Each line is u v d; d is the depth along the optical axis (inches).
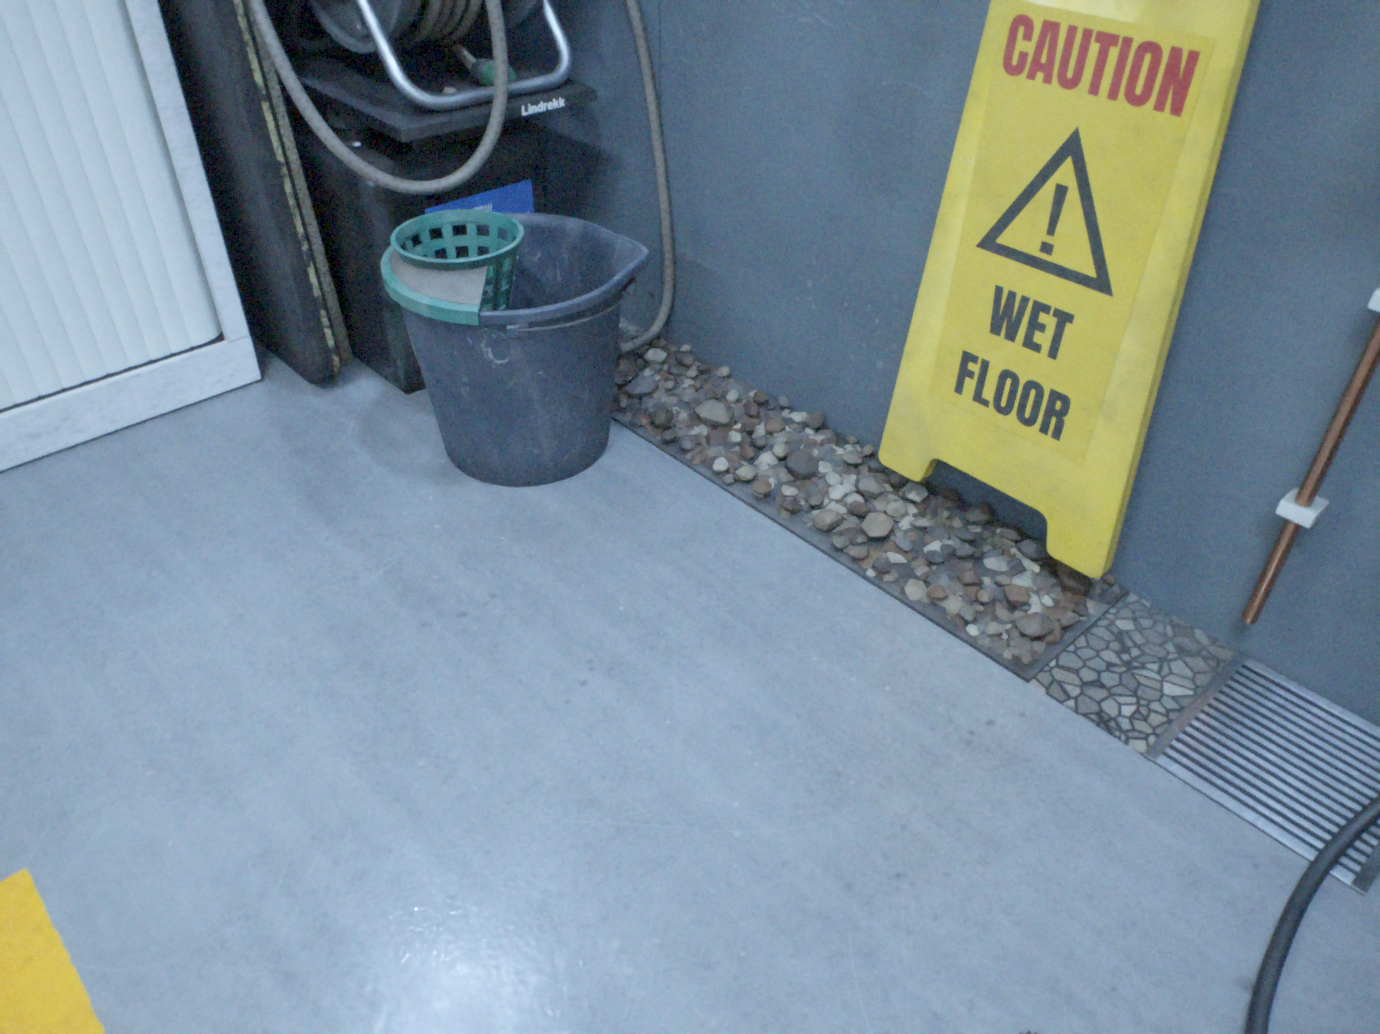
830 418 55.58
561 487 51.54
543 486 51.59
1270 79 33.56
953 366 43.95
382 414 56.64
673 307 61.70
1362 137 32.35
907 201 46.07
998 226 39.85
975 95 38.50
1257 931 33.12
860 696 40.83
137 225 51.40
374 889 33.91
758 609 44.71
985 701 40.70
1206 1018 30.88
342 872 34.38
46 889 33.76
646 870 34.59
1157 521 43.39
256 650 42.40
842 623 44.09
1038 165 37.70
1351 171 32.95
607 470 52.74
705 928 32.97
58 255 49.63
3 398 50.82
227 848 35.05
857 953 32.36
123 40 47.54
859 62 44.92
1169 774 38.00
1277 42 32.99
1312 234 34.53
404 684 41.03
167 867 34.45
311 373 57.37
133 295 52.81
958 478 50.60
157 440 54.37
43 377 51.64
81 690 40.57
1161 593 44.71
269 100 47.64
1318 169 33.61
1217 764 38.30
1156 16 32.89
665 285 60.15
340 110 50.80
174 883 33.99
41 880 34.01
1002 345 41.76
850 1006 31.04
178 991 31.14
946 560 47.03
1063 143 36.70
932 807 36.72
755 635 43.45
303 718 39.59
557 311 44.81
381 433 55.16
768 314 55.81
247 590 45.26
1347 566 38.26
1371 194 32.80
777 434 54.56
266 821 35.92
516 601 44.92
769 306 55.50
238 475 52.00
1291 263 35.38
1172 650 43.06
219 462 52.87
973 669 42.06
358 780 37.34
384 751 38.39
